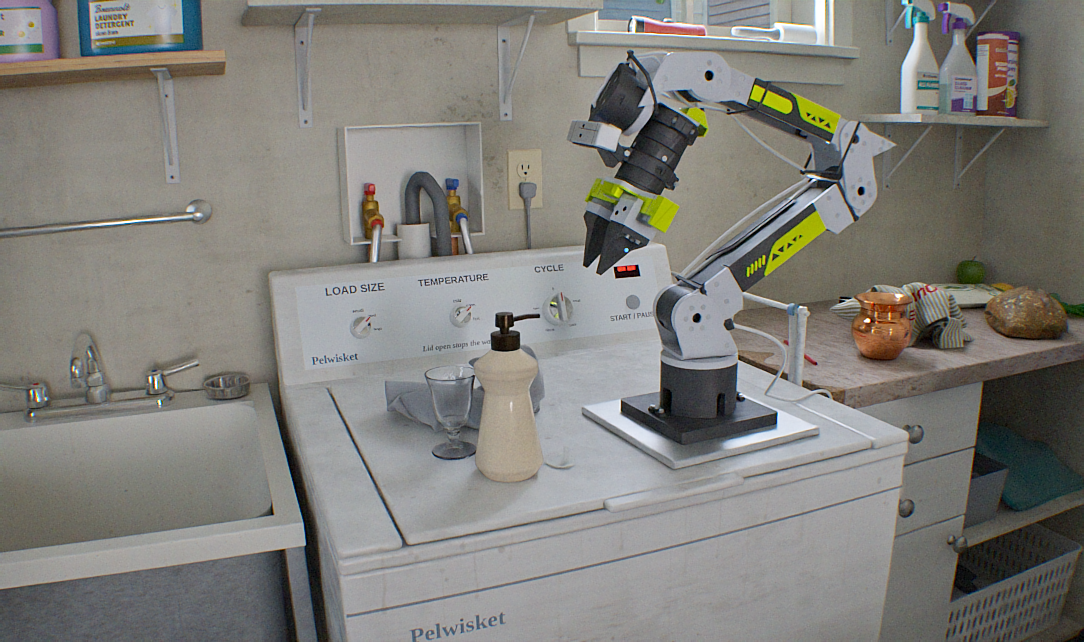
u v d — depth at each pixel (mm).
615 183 914
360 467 916
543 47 1530
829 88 1783
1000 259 2010
